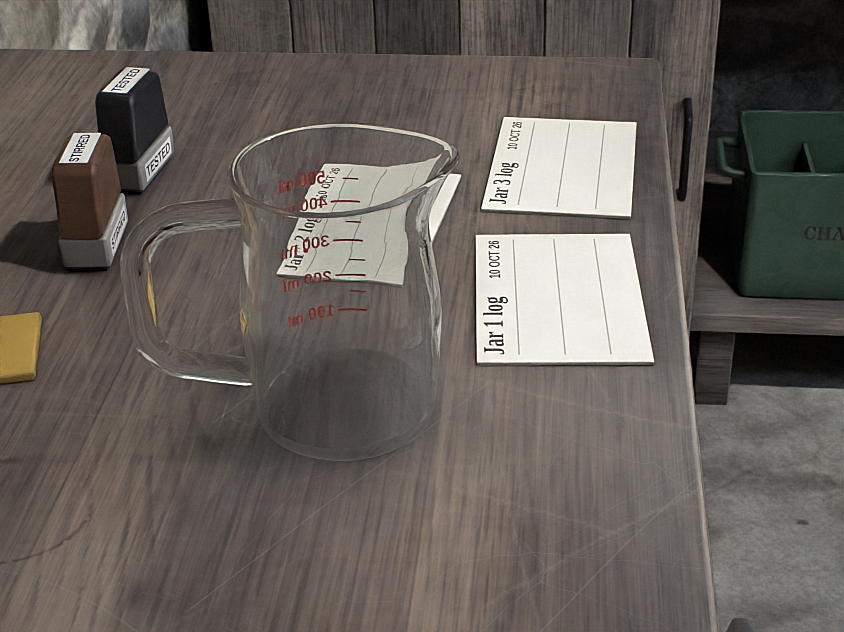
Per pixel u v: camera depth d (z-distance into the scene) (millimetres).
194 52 1028
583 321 711
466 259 770
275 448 634
